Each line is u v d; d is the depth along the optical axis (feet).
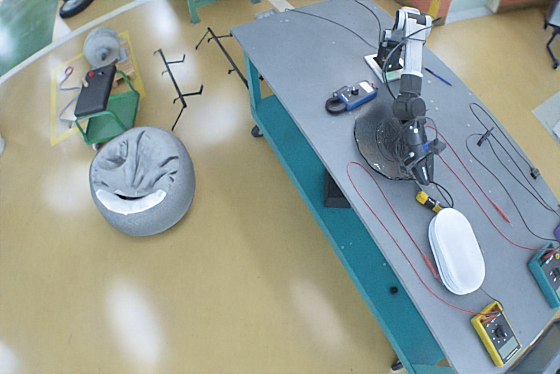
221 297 4.956
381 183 3.167
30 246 5.278
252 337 4.651
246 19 8.288
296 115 3.575
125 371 4.285
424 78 3.864
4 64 8.478
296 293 4.980
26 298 4.746
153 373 4.309
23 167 6.212
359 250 4.504
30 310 4.638
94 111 5.293
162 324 4.718
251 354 4.520
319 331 4.682
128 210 4.789
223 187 5.880
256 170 6.033
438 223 2.739
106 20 8.868
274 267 5.188
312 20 4.432
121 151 5.235
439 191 3.111
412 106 2.506
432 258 2.790
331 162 3.288
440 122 3.525
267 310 4.856
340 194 4.603
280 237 5.427
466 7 8.945
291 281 5.074
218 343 4.598
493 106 6.786
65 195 5.840
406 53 2.582
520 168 3.221
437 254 2.658
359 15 4.511
